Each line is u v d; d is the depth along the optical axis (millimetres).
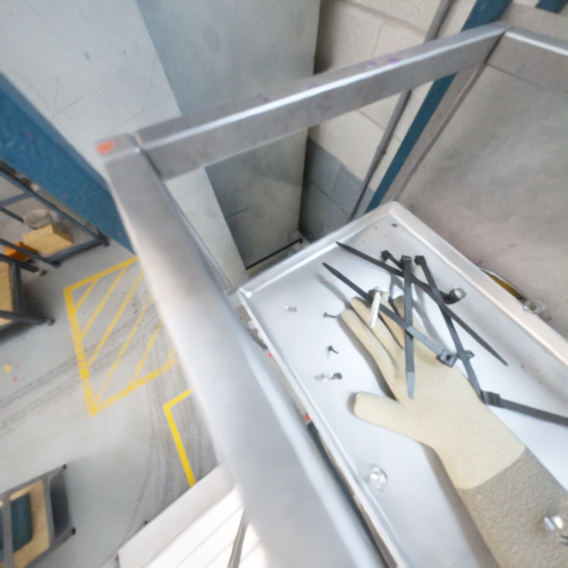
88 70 278
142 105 334
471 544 209
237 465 53
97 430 1435
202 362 64
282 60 585
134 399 1520
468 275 339
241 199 916
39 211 1931
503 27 202
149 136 116
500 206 345
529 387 273
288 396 1538
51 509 1179
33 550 1089
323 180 1043
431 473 233
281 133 154
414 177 442
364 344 279
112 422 1456
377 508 219
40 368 1606
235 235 1094
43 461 1358
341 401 264
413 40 482
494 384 274
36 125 119
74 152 148
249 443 55
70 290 1899
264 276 323
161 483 1316
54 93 277
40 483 1206
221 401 59
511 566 185
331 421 254
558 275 328
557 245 311
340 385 272
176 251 82
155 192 97
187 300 73
